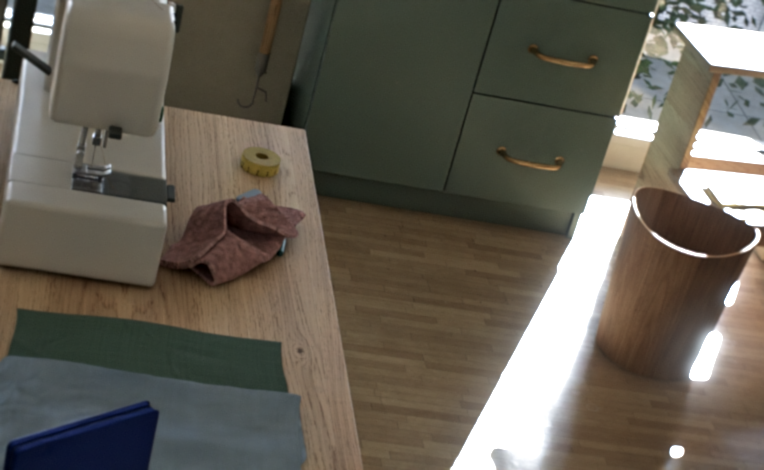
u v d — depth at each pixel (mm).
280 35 3810
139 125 1913
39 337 1864
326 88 3731
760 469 3374
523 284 3766
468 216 3954
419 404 3291
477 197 3896
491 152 3845
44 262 1957
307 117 3775
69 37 1865
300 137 2403
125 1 1913
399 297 3601
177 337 1923
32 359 1796
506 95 3782
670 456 3340
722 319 3840
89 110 1898
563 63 3708
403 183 3860
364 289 3595
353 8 3650
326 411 1873
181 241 2074
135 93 1893
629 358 3554
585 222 4080
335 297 3543
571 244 3972
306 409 1868
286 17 3792
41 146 2034
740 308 3902
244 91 3865
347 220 3824
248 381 1885
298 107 3891
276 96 3879
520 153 3853
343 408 1885
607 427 3373
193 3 3755
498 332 3575
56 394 1771
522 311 3669
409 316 3547
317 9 3850
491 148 3840
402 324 3516
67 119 1901
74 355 1851
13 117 2239
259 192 2233
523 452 3238
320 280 2097
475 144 3831
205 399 1818
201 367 1886
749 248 3446
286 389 1888
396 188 3901
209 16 3773
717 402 3544
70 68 1871
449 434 3231
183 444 1743
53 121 2092
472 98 3777
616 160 4355
